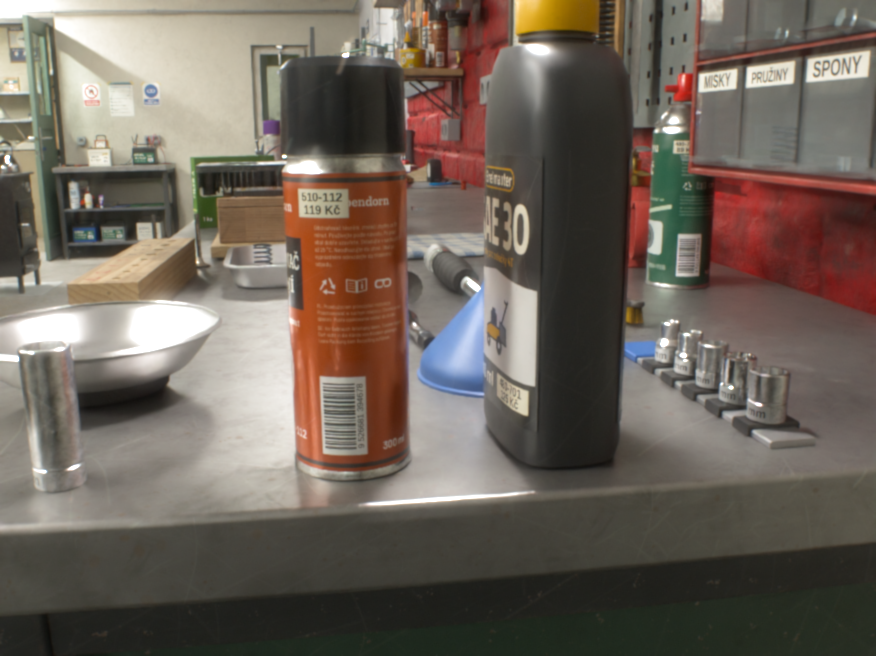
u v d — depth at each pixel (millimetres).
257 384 528
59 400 362
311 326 368
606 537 376
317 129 346
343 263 358
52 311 560
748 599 457
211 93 7602
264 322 701
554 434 383
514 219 376
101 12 7256
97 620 366
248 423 457
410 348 613
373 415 377
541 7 367
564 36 369
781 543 390
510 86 371
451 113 2880
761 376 426
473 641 437
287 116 354
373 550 360
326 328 365
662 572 402
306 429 383
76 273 6541
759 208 949
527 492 368
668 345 540
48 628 365
